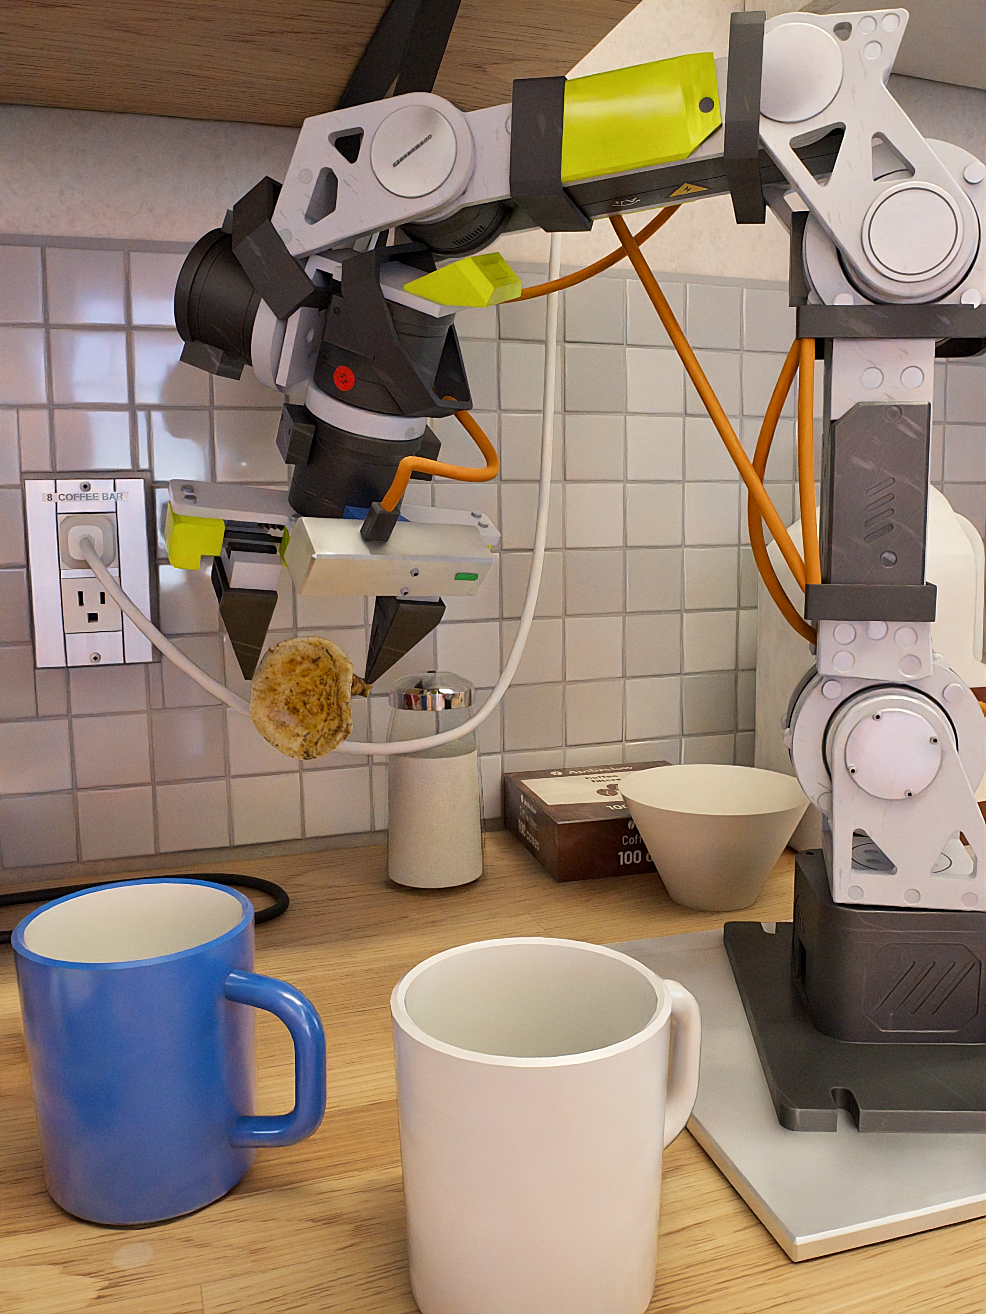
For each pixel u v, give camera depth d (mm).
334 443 473
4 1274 322
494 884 669
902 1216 334
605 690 812
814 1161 364
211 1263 328
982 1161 360
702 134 404
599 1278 283
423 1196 291
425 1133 286
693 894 618
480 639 774
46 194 647
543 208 442
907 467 405
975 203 390
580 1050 345
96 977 327
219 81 608
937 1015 424
